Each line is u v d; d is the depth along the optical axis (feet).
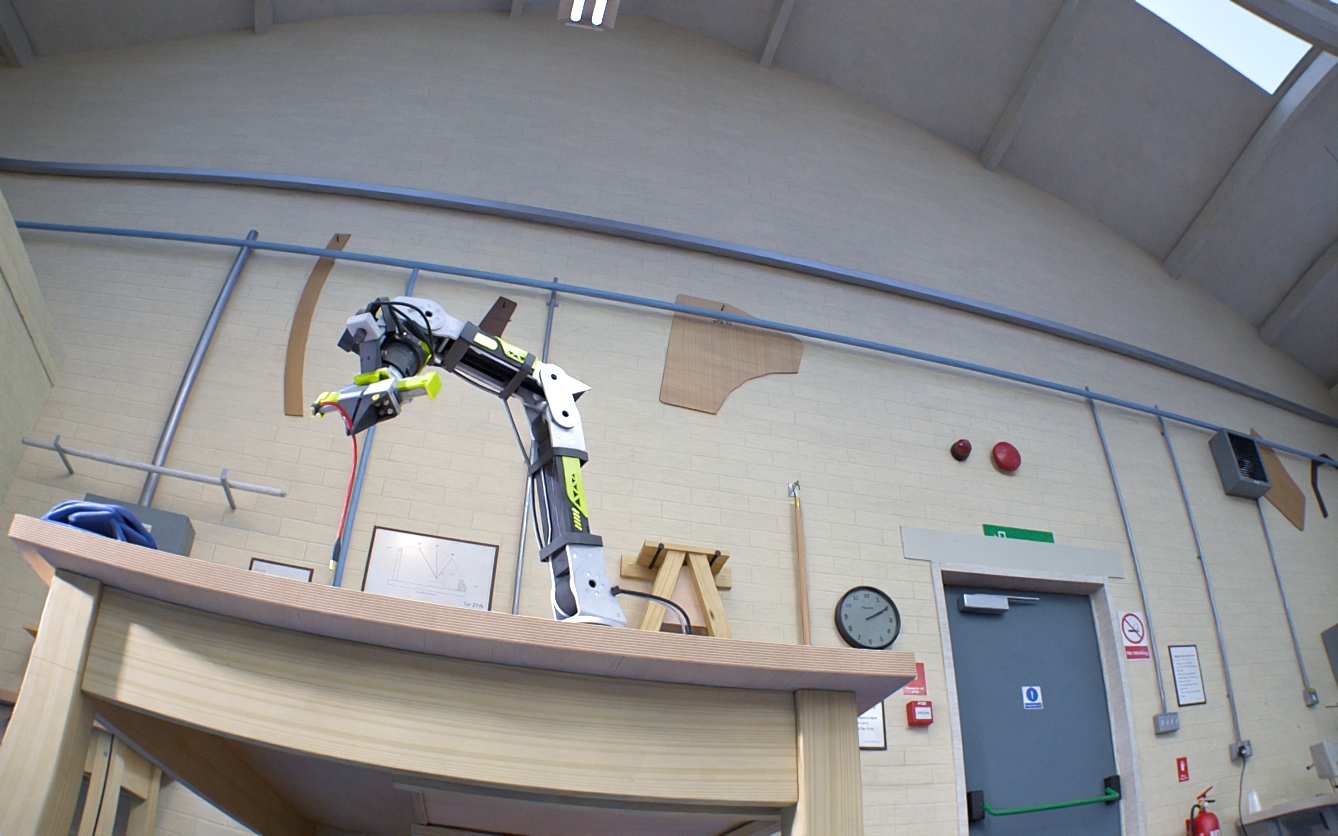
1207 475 13.571
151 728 3.052
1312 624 12.218
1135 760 9.707
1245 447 14.133
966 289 14.443
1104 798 9.299
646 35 16.959
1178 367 14.969
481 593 9.115
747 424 11.409
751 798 2.630
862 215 14.873
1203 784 9.714
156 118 12.247
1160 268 17.421
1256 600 12.125
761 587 10.044
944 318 13.790
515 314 11.520
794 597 10.072
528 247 12.320
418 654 2.642
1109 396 13.921
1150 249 17.574
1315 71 12.312
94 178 11.116
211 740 3.990
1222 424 14.664
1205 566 12.078
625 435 10.821
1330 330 16.577
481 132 13.673
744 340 12.245
